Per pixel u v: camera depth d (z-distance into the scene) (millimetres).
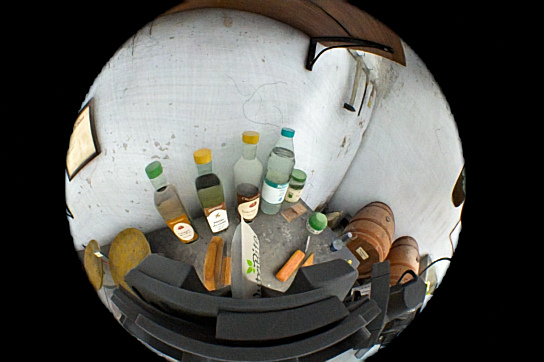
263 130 327
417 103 231
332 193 1202
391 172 654
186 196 317
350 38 84
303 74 256
